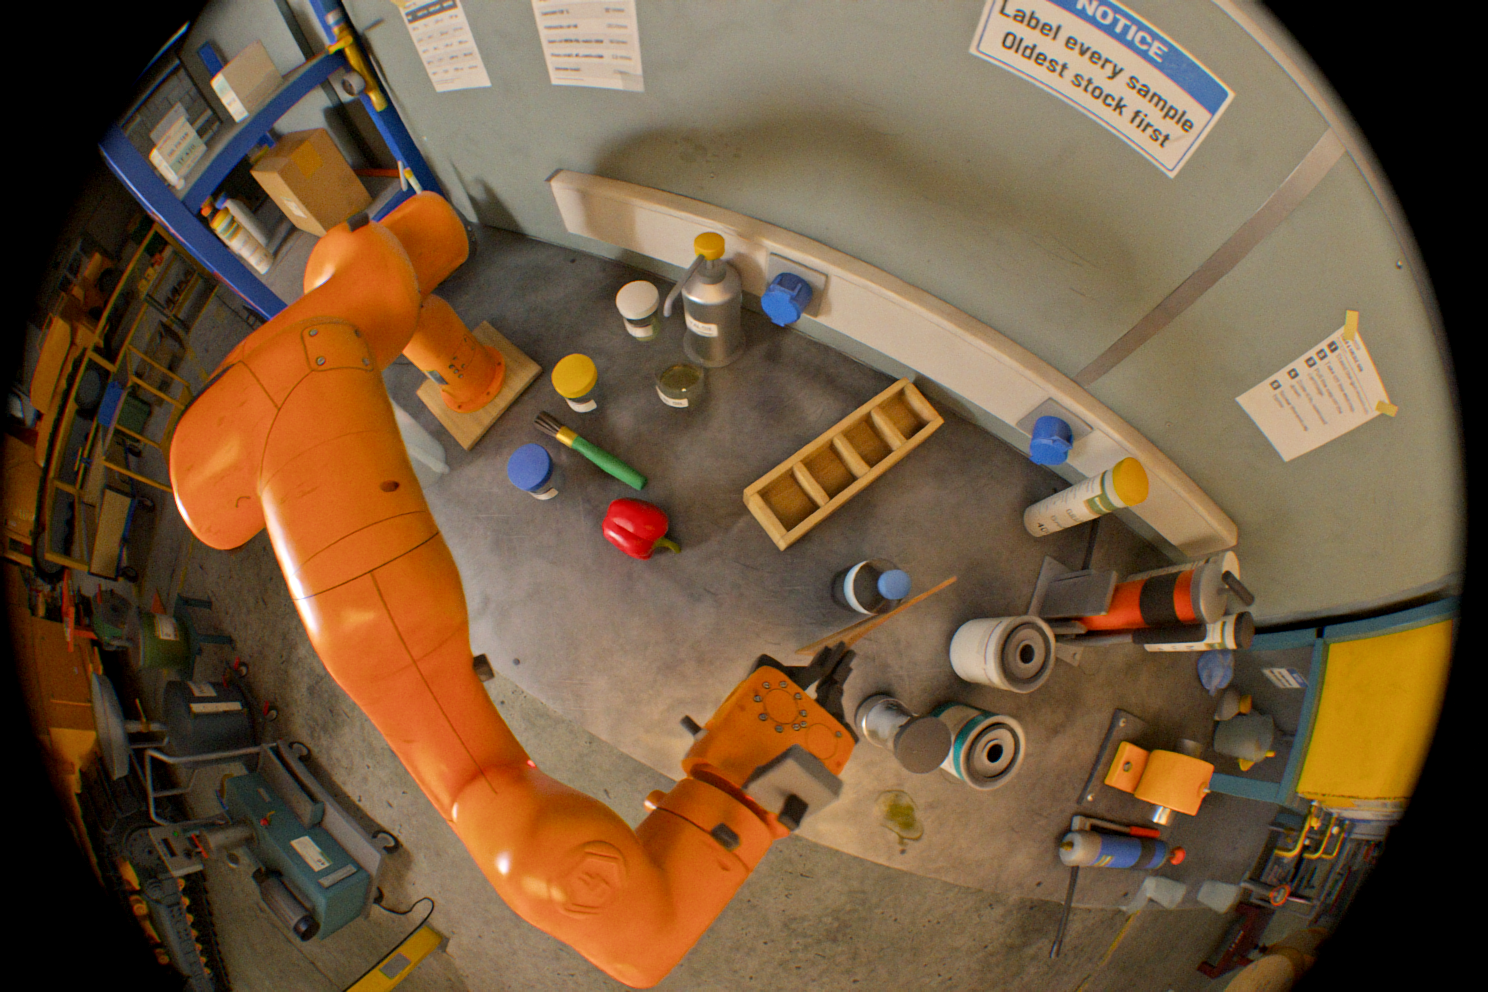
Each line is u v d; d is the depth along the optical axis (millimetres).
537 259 767
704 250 494
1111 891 488
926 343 548
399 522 163
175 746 710
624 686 601
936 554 645
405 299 231
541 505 657
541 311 737
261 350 129
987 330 496
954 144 308
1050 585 620
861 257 512
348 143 639
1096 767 550
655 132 445
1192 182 177
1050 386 482
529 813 160
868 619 554
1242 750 723
